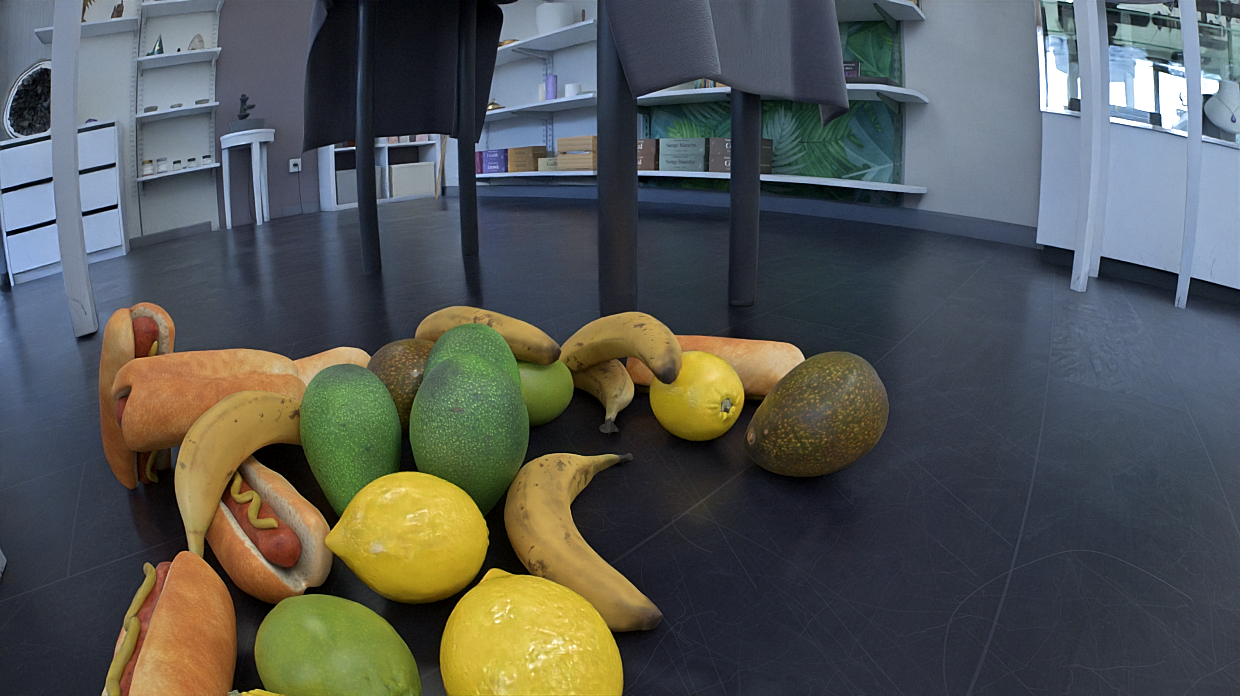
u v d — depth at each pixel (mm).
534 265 1055
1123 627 174
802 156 2052
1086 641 175
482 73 1201
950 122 1635
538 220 1847
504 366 334
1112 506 269
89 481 267
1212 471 274
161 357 245
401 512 211
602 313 578
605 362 464
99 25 1638
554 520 258
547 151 2997
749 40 549
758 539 289
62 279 1442
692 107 2323
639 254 1159
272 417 269
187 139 2474
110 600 173
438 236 1539
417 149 3830
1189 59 658
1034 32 1327
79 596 165
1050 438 369
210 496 211
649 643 218
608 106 509
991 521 281
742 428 418
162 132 2320
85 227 1820
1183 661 139
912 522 292
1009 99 1467
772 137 2114
